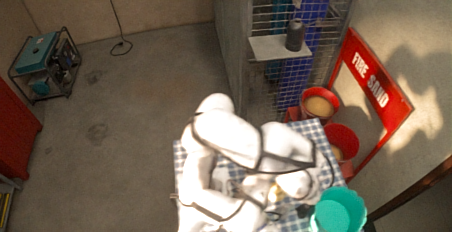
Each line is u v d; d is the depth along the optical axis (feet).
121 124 7.146
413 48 2.962
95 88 8.132
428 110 2.855
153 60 8.872
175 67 8.577
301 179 1.670
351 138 4.736
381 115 3.807
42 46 7.196
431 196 5.315
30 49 7.169
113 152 6.563
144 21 9.741
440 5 2.329
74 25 9.127
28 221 5.248
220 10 7.286
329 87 5.553
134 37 9.879
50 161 6.382
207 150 1.813
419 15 2.713
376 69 3.768
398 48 3.272
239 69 5.383
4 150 5.192
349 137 4.782
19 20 7.525
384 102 3.684
